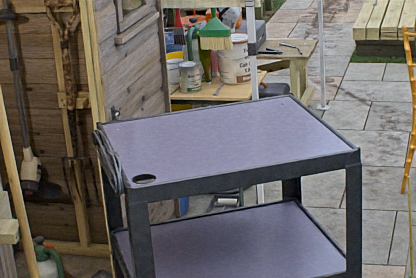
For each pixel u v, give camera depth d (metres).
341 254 2.708
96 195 4.160
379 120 5.736
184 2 3.958
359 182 2.498
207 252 2.786
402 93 6.220
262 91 5.824
